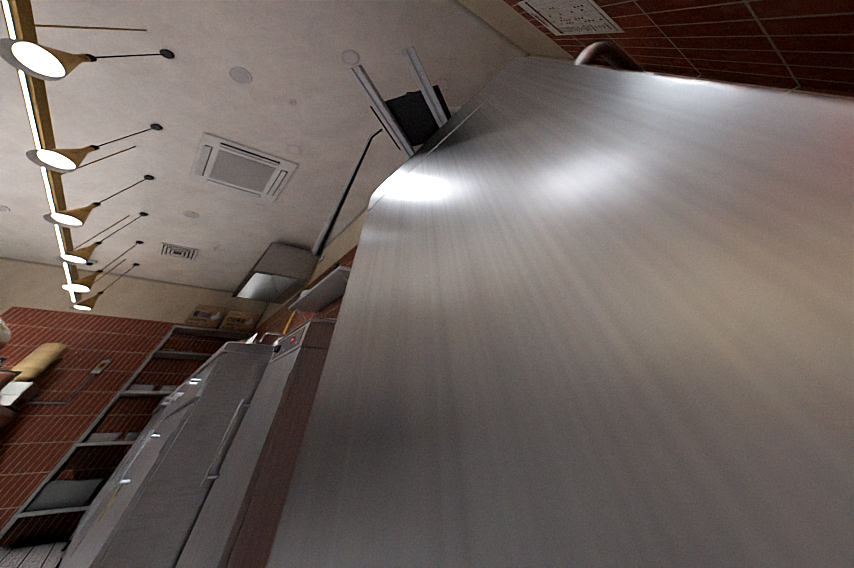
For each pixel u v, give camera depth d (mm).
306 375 800
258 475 606
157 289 3926
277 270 2962
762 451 79
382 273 370
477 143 376
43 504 2169
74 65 1202
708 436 88
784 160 113
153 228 3067
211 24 1607
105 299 3558
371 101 535
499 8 1216
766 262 100
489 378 159
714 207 123
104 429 2757
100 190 2591
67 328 3185
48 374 2857
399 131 590
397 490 163
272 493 594
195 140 2210
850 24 362
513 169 268
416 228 369
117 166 2381
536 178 232
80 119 2033
